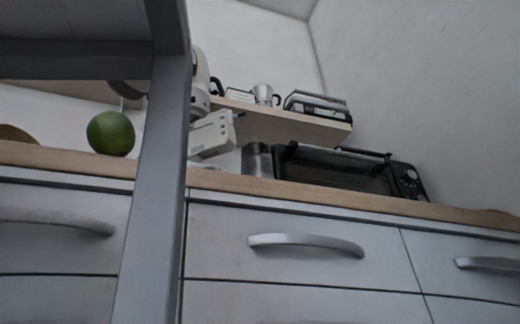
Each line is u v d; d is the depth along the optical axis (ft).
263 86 4.786
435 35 4.048
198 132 2.242
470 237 2.351
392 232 2.152
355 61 5.529
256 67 6.117
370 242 2.051
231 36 6.402
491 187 3.154
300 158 3.368
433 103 3.901
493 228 2.416
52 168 1.633
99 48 1.097
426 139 3.911
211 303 1.558
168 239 0.727
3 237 1.455
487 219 2.432
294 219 1.966
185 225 1.790
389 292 1.942
